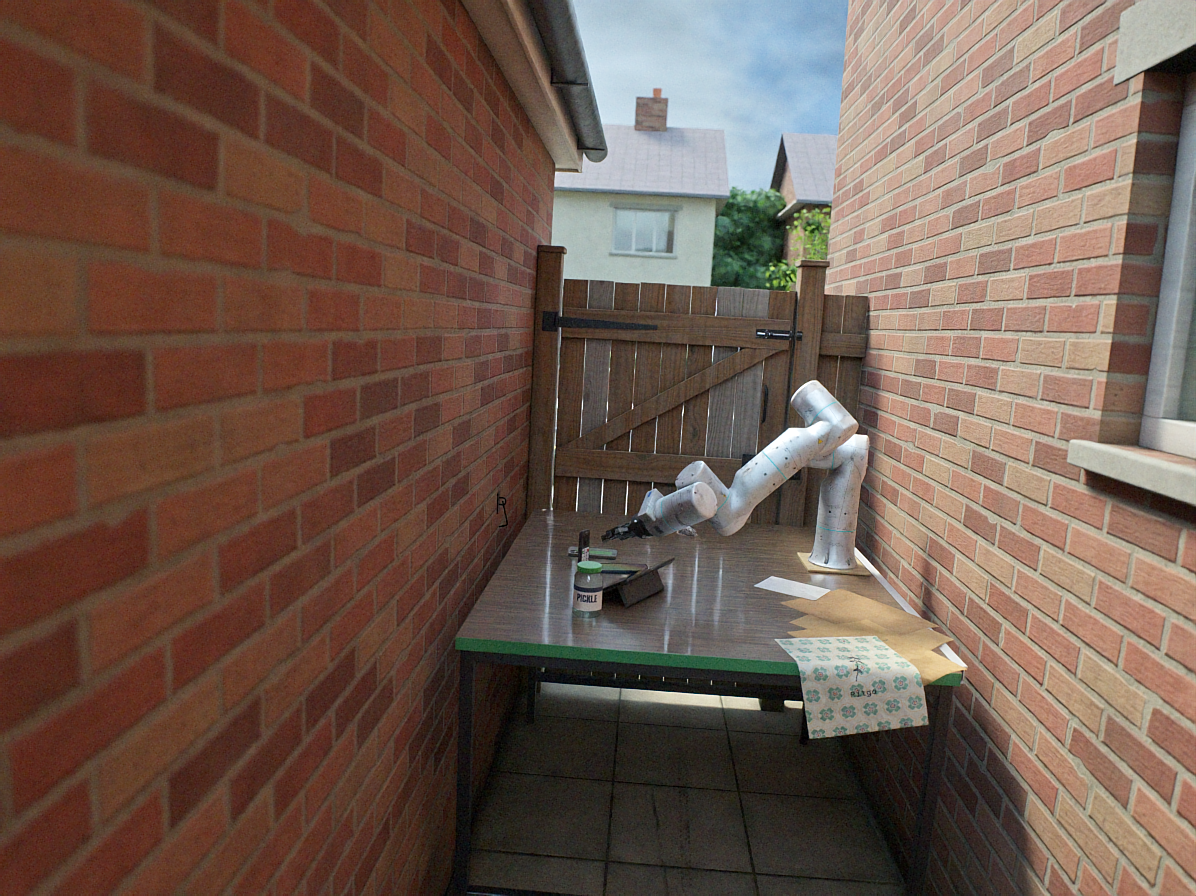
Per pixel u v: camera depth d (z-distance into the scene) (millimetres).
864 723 1824
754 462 2209
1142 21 1459
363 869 1511
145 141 728
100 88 661
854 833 2658
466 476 2223
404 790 1775
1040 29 1882
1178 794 1240
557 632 1935
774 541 2902
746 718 3437
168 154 765
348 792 1404
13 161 574
